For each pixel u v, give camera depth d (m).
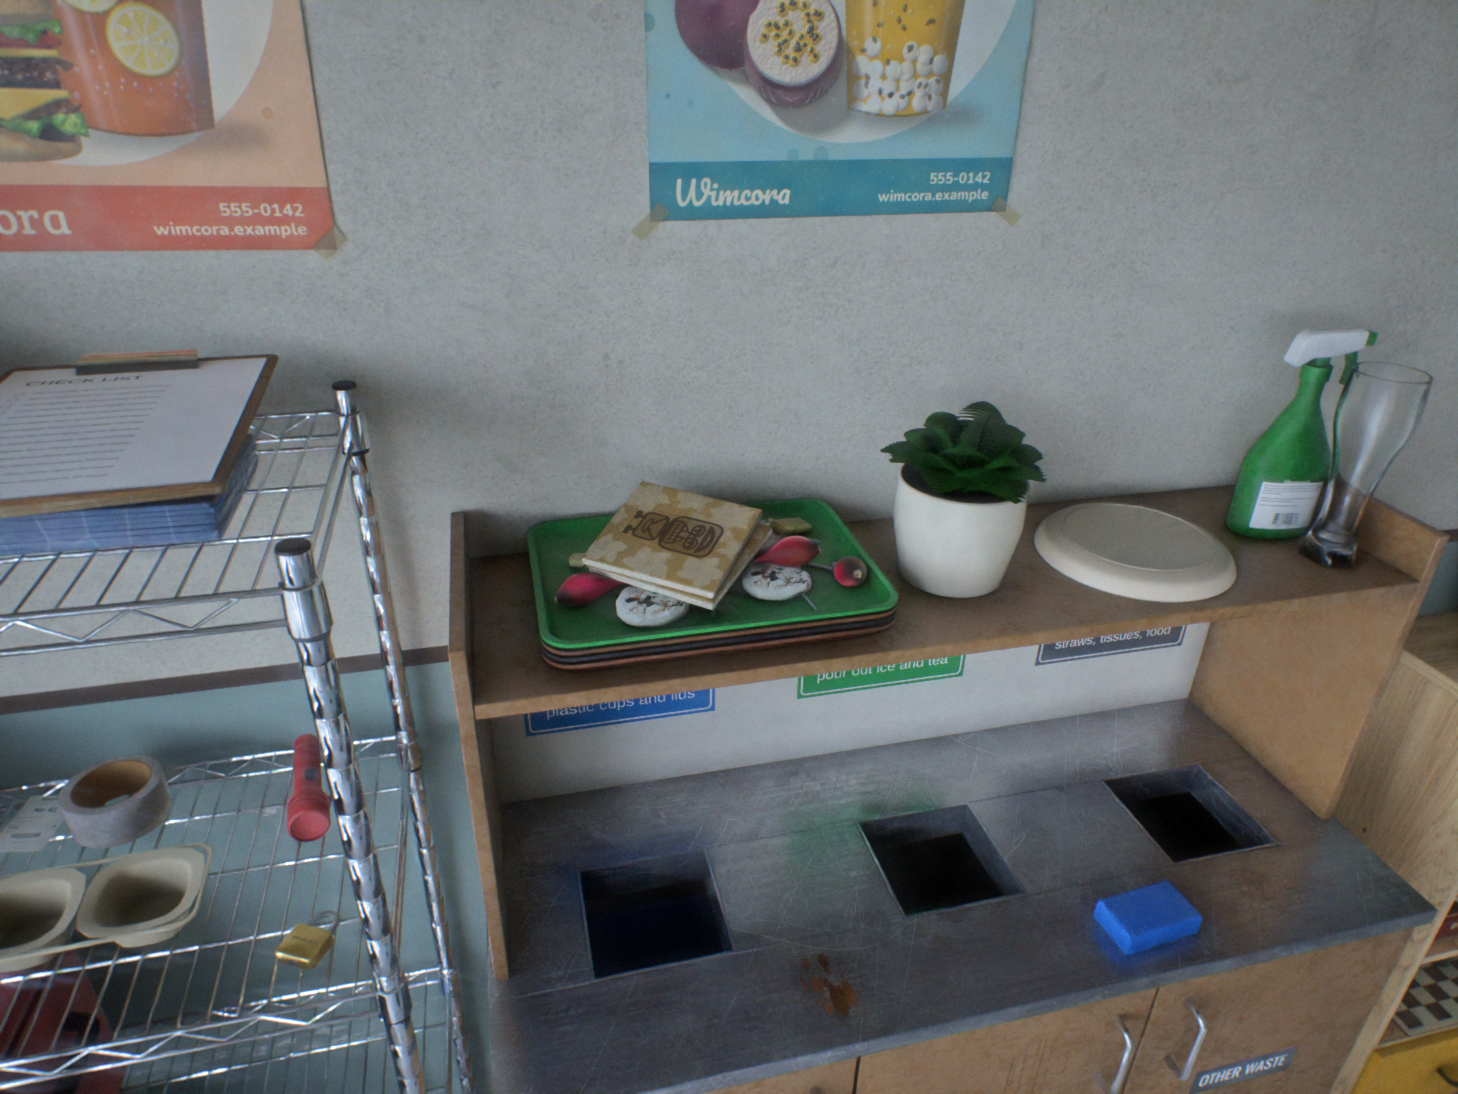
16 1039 1.031
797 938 1.139
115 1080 1.235
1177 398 1.309
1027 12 1.020
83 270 0.916
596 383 1.094
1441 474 1.505
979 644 1.021
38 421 0.760
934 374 1.198
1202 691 1.544
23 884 0.942
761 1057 1.004
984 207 1.109
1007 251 1.145
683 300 1.075
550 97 0.947
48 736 1.127
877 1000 1.067
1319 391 1.166
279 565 0.681
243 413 0.790
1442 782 1.517
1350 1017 1.294
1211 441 1.359
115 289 0.930
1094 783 1.391
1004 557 1.072
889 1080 1.084
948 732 1.478
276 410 1.020
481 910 1.426
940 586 1.084
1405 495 1.507
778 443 1.188
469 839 1.358
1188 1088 1.272
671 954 1.457
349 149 0.925
